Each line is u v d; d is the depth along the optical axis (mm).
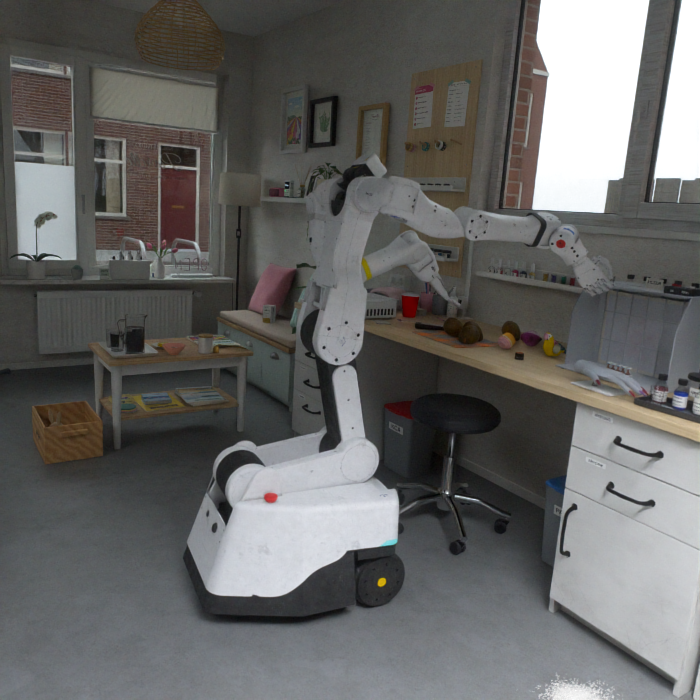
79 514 2580
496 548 2529
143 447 3307
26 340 4567
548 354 2437
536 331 2891
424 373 3391
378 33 3710
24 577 2140
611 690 1798
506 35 3014
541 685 1799
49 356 4673
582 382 2051
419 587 2231
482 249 3135
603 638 2021
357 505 1982
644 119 2445
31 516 2540
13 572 2163
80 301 4617
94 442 3129
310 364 3327
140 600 2059
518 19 2979
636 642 1861
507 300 3022
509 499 2978
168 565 2264
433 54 3339
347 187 1945
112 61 4590
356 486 2103
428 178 3392
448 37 3240
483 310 3154
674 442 1730
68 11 4292
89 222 4727
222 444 3418
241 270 5353
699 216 2304
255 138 5097
